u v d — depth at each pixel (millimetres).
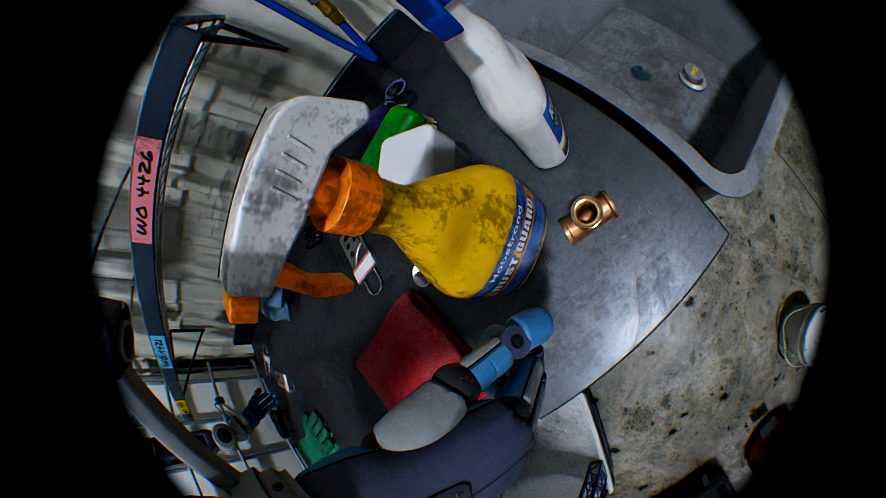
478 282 202
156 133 95
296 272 104
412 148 246
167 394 392
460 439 73
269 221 81
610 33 511
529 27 469
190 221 412
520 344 107
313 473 55
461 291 201
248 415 442
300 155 82
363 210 110
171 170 300
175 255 414
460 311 332
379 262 407
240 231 72
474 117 343
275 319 573
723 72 333
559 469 842
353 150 472
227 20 196
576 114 274
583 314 260
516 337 108
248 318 85
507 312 302
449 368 95
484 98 189
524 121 196
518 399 92
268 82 353
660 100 457
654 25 430
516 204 202
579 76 271
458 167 279
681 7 292
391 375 355
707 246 193
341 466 58
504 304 305
